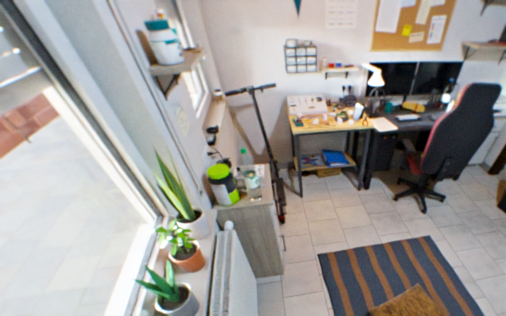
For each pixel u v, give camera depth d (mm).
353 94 2527
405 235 2342
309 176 2986
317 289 1950
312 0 1860
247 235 1574
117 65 683
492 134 2789
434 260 2132
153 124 835
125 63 687
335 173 2978
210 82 2066
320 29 2024
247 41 1993
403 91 2439
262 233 1588
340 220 2472
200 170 1269
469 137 1804
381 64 2199
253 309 1531
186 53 969
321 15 1948
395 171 3081
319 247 2237
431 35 2198
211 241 1091
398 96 2629
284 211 2559
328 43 2119
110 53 658
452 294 1910
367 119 2241
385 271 2057
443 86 2467
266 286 1964
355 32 2087
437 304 1854
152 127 842
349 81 2414
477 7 2082
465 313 1802
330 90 2451
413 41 2215
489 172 3062
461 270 2073
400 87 2401
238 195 1384
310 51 2037
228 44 1983
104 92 728
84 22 596
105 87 718
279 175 3001
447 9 2055
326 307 1847
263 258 1807
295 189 2811
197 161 1239
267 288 1952
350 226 2417
